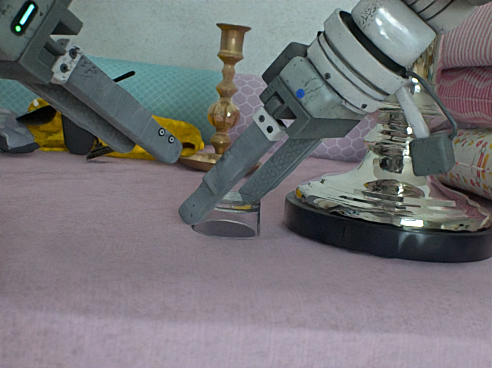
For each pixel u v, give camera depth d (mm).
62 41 326
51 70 311
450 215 459
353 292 368
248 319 327
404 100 402
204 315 324
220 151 838
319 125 418
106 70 1082
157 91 1081
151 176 719
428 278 417
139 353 312
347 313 344
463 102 827
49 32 306
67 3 337
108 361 310
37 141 890
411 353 334
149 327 313
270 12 1260
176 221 504
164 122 900
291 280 378
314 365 325
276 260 420
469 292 389
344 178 509
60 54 315
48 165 696
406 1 383
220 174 439
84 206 521
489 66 796
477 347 339
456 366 337
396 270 430
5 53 292
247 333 320
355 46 384
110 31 1227
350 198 471
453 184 886
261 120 415
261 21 1261
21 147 740
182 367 315
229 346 319
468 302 367
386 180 490
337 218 459
